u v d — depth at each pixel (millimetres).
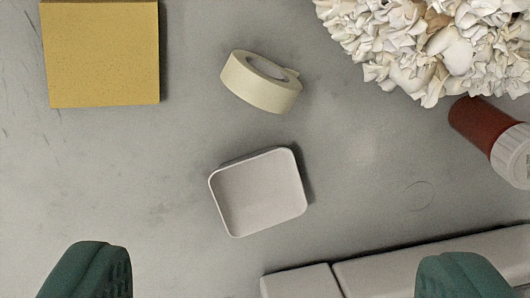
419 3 222
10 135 317
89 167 336
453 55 223
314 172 372
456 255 80
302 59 335
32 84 308
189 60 321
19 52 299
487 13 197
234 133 347
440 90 256
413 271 376
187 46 317
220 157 352
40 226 346
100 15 289
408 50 222
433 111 371
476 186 407
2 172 326
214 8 311
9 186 330
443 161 391
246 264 393
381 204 395
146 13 293
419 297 86
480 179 405
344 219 394
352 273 380
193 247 377
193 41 316
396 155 380
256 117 345
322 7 299
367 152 374
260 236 385
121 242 363
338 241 402
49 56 292
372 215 398
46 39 288
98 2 286
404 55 238
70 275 75
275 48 329
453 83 265
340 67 343
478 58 224
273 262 397
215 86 331
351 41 279
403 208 401
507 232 407
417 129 374
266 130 351
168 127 336
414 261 386
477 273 75
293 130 355
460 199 409
